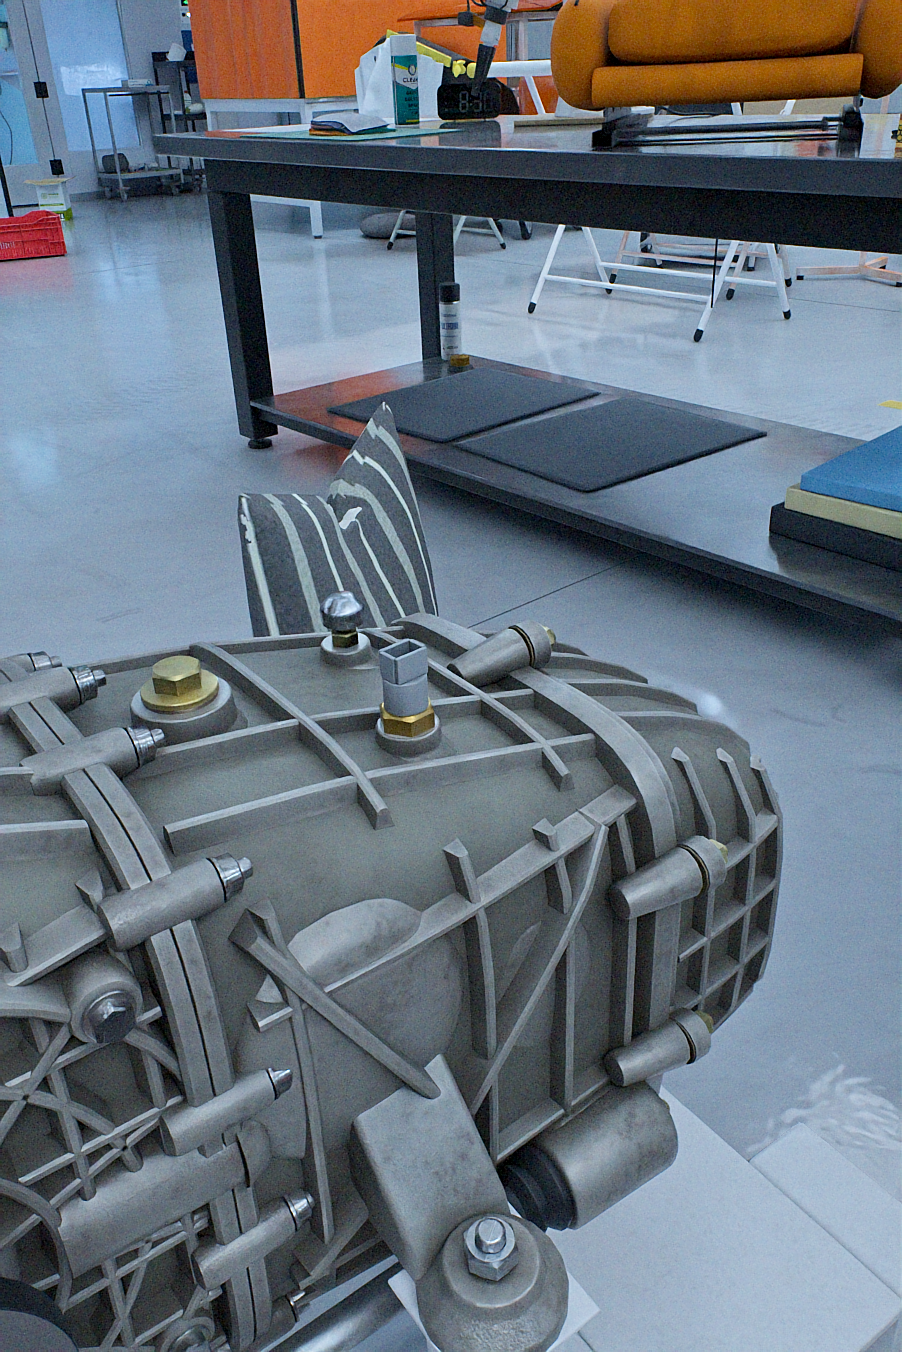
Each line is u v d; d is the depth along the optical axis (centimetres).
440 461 247.1
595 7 168.5
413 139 225.4
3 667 49.0
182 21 937.7
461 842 45.7
